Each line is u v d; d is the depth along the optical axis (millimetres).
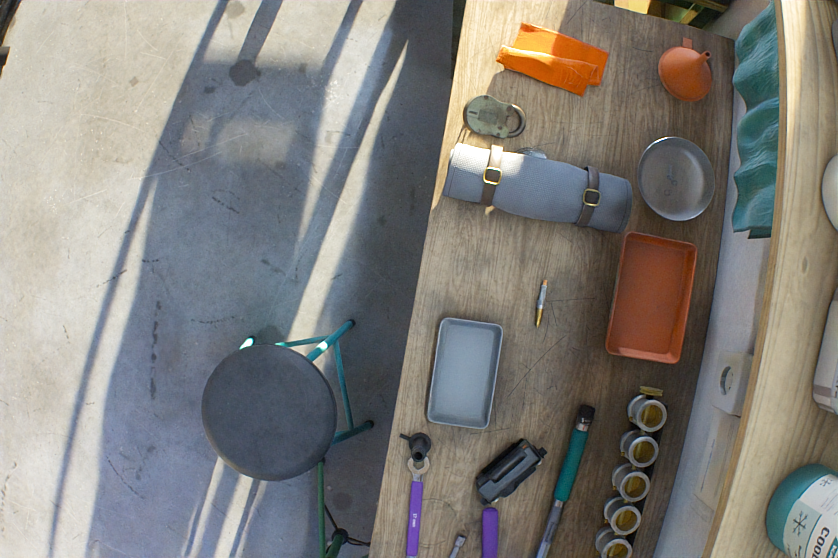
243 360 1435
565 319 1035
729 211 999
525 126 1040
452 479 1046
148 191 1986
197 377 1973
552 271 1037
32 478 2016
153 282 1983
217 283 1970
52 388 2008
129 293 1989
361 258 1942
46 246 2011
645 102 1027
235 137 1968
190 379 1975
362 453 1940
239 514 1964
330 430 1431
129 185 1991
